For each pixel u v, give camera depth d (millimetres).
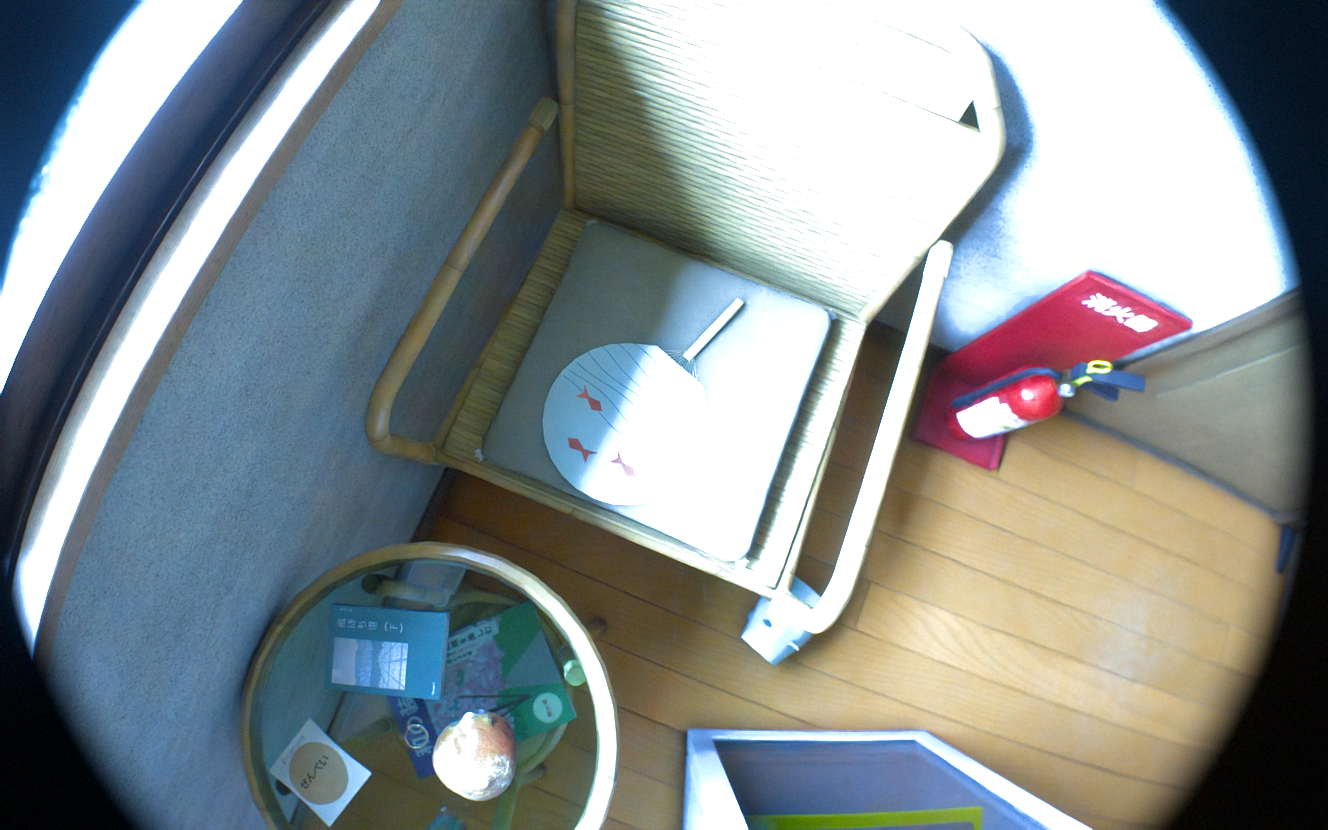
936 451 1229
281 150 429
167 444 452
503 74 744
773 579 814
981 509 1205
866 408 1245
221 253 414
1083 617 1159
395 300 726
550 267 906
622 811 1060
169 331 394
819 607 638
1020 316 945
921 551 1182
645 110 733
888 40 554
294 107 430
